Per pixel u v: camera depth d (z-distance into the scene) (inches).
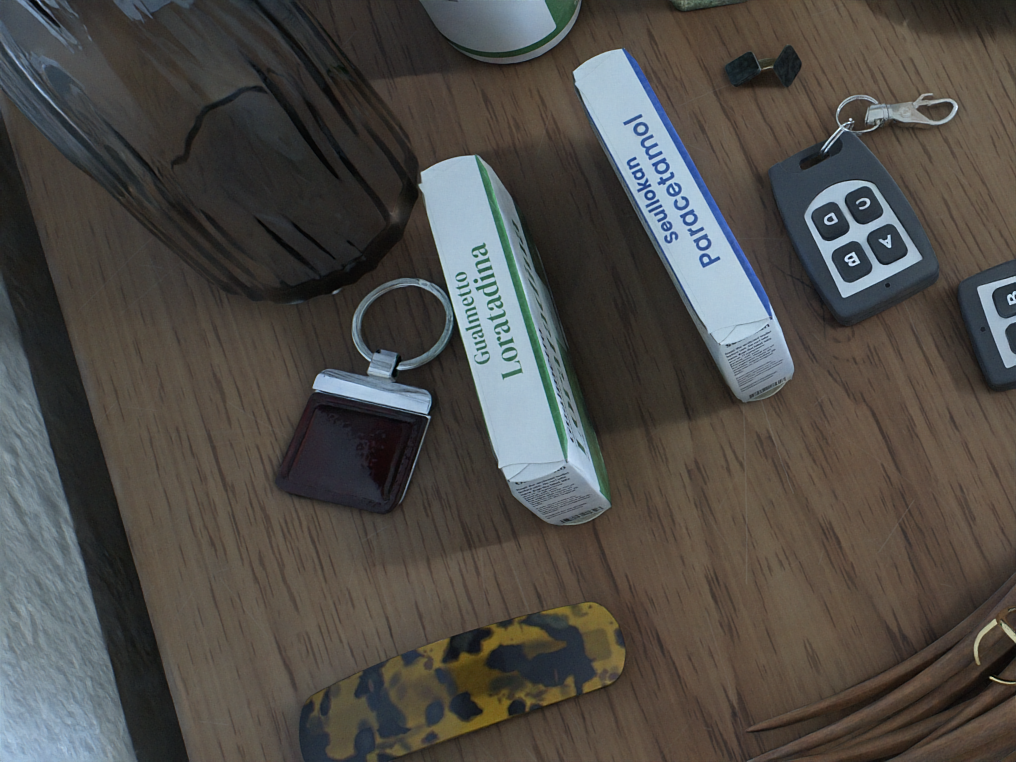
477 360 17.41
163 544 19.16
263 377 19.86
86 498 20.86
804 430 19.68
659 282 20.31
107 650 19.67
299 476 19.22
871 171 20.33
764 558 19.14
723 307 17.64
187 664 18.69
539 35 20.80
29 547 18.85
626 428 19.67
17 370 20.49
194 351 19.96
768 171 20.44
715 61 21.37
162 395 19.77
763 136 21.01
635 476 19.47
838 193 20.23
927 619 18.91
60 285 20.26
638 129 18.35
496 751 18.38
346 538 19.19
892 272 19.89
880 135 21.03
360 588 18.99
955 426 19.71
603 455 19.55
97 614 19.81
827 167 20.35
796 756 18.38
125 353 19.95
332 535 19.20
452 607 18.93
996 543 19.22
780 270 20.38
